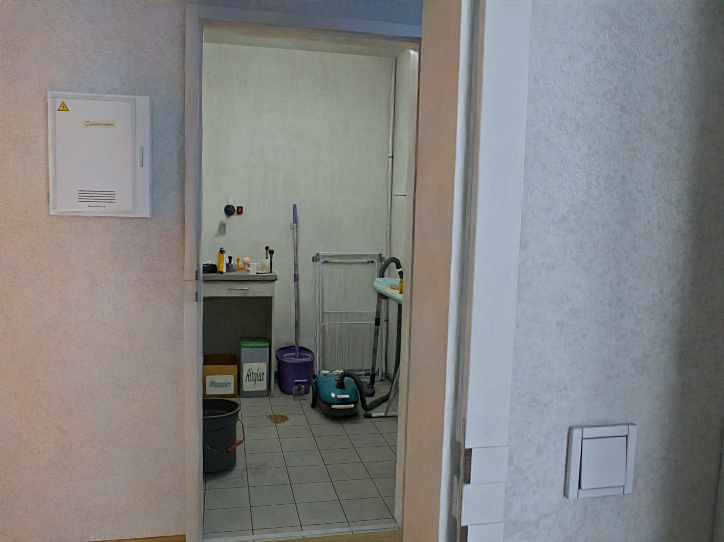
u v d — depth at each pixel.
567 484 0.661
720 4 0.646
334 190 4.786
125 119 2.095
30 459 2.231
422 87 0.712
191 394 2.318
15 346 2.180
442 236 0.645
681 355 0.681
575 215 0.635
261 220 4.689
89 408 2.258
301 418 3.931
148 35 2.167
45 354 2.205
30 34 2.085
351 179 4.806
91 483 2.288
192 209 2.248
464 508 0.625
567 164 0.627
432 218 0.676
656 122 0.644
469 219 0.611
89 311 2.223
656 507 0.696
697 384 0.690
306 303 4.832
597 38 0.619
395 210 4.768
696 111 0.653
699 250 0.672
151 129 2.175
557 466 0.662
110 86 2.158
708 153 0.662
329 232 4.812
